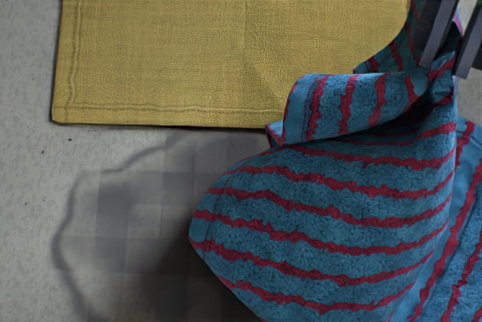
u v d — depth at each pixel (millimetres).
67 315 588
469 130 632
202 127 630
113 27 650
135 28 650
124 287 595
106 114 629
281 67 645
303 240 536
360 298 541
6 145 622
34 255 600
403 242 537
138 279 596
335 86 538
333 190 536
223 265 550
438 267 601
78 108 630
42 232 604
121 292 594
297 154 558
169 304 592
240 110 633
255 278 544
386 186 525
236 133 630
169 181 617
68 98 632
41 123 628
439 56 517
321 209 536
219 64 644
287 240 538
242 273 546
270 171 557
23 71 639
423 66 530
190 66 643
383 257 536
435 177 527
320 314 541
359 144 553
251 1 660
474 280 595
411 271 552
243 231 548
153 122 628
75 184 615
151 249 603
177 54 645
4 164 618
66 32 648
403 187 523
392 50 630
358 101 532
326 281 536
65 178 616
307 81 547
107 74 639
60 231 604
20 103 632
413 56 599
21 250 600
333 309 541
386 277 542
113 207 611
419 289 595
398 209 527
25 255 599
